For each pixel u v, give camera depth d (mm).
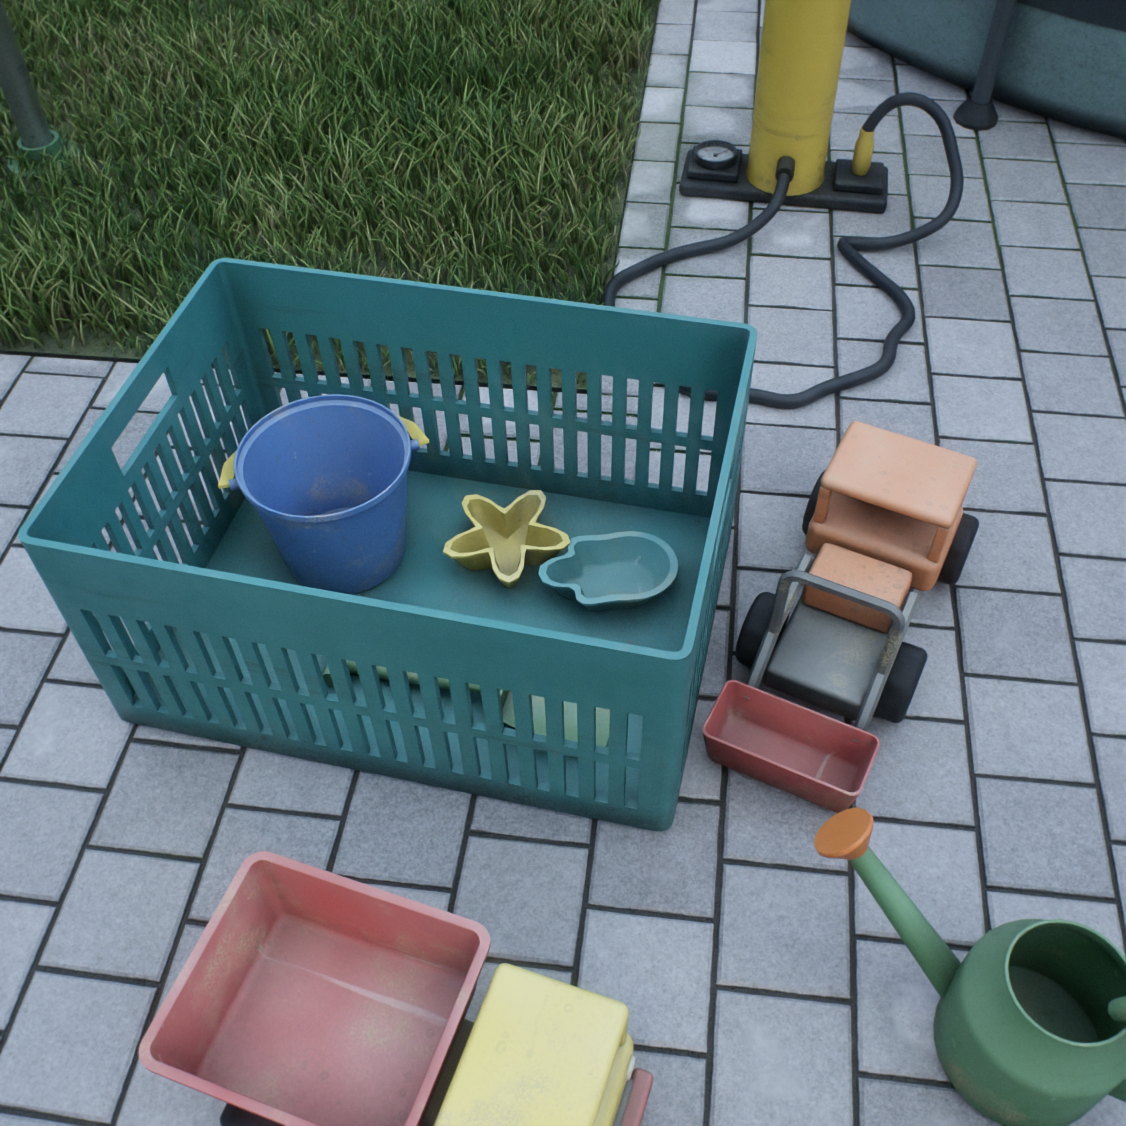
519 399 1069
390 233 1428
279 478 1079
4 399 1284
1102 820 919
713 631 1046
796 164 1427
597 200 1451
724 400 1012
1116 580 1071
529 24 1757
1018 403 1229
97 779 964
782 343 1301
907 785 940
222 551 1115
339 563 1028
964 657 1021
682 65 1720
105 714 1006
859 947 854
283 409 1053
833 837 766
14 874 910
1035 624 1040
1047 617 1045
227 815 939
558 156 1562
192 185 1533
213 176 1491
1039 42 1509
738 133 1592
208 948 727
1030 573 1079
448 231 1394
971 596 1063
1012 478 1157
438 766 918
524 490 1156
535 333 1006
